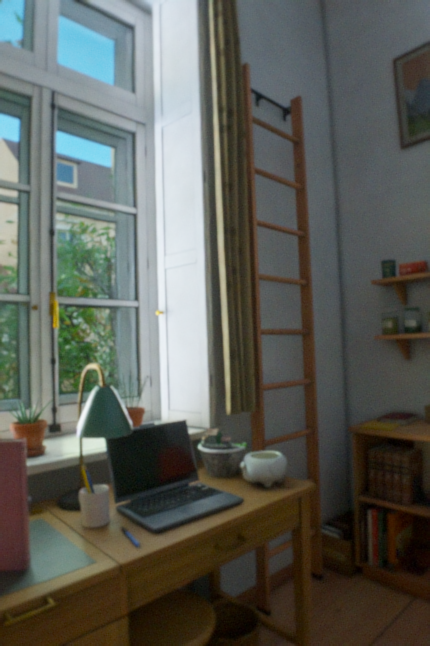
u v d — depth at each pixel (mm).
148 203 2094
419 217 2279
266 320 2140
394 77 2357
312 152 2526
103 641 887
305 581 1399
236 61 1903
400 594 1941
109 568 901
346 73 2612
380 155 2448
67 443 1571
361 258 2542
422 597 1890
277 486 1413
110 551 979
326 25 2720
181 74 1923
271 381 2139
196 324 1833
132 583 965
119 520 1164
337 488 2495
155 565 1011
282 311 2232
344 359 2625
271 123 2271
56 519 1177
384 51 2419
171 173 1952
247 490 1385
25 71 1688
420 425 2085
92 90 1896
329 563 2210
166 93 1987
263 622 1529
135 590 969
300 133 2225
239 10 2152
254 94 2188
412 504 1964
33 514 1211
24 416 1410
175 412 1900
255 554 1881
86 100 1874
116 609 916
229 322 1787
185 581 1071
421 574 1937
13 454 903
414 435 1885
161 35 2021
